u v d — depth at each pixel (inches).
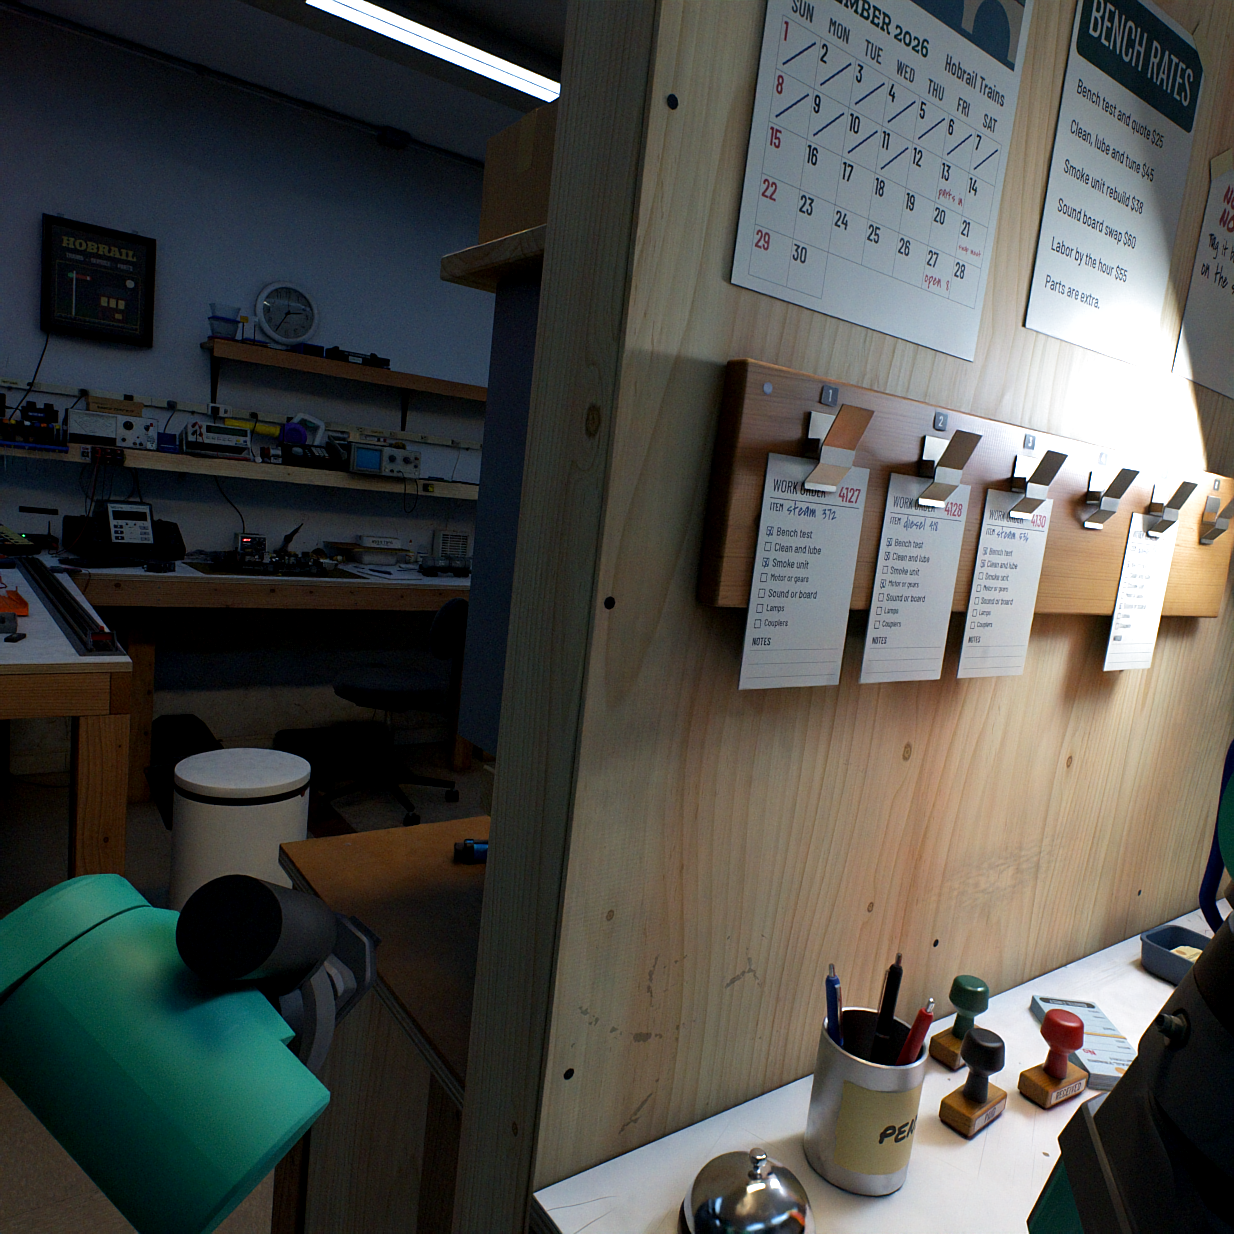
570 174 21.67
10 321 129.86
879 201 23.81
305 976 14.82
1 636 75.58
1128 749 38.53
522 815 23.37
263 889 12.29
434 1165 29.33
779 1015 27.72
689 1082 25.84
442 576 154.43
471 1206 25.55
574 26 21.56
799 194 22.16
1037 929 36.64
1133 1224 13.63
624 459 20.62
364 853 41.71
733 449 21.48
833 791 27.28
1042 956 37.34
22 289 129.99
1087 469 30.89
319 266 152.94
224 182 142.44
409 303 163.01
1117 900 40.66
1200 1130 12.48
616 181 20.18
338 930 19.72
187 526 148.30
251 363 149.49
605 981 23.21
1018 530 29.00
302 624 162.23
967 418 26.46
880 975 30.57
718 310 21.42
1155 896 43.11
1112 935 41.03
